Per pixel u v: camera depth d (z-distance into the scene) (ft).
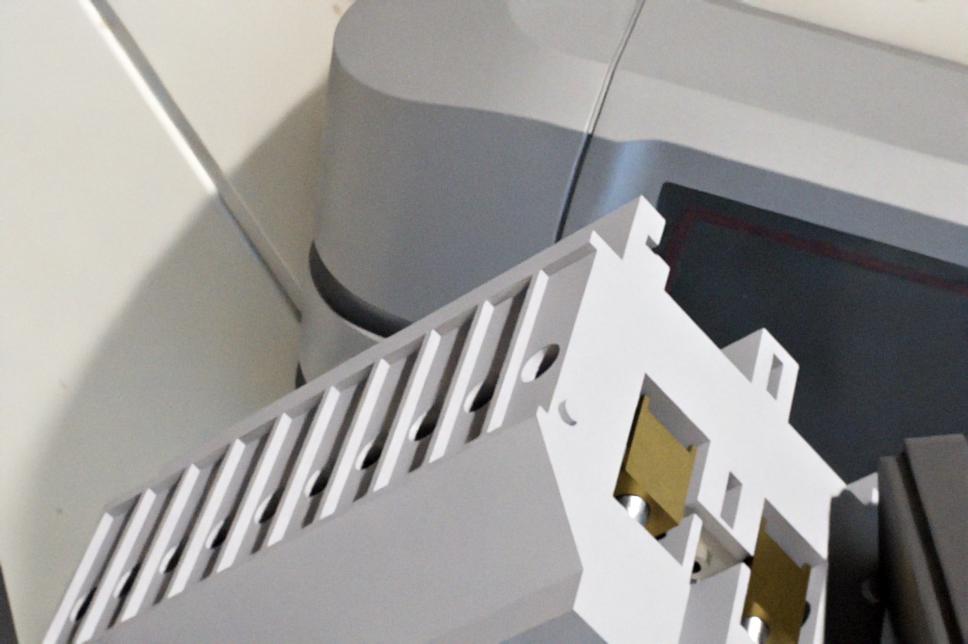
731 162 1.031
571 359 0.631
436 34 1.072
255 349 1.344
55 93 1.270
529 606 0.604
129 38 1.238
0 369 1.409
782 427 0.697
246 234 1.298
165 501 0.753
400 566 0.634
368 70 1.071
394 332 1.146
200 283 1.324
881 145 1.032
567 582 0.599
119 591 0.732
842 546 0.695
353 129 1.086
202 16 1.213
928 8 1.100
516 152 1.051
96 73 1.254
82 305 1.359
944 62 1.099
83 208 1.314
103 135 1.278
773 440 0.690
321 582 0.651
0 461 1.457
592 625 0.591
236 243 1.300
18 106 1.282
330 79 1.103
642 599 0.611
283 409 0.729
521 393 0.632
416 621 0.630
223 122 1.251
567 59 1.048
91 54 1.247
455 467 0.625
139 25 1.228
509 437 0.615
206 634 0.677
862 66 1.072
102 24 1.236
